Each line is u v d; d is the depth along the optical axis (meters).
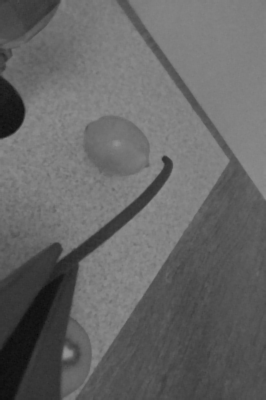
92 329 0.232
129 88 0.312
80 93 0.273
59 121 0.254
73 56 0.277
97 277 0.244
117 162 0.234
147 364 0.258
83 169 0.258
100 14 0.309
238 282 0.357
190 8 0.308
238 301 0.350
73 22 0.285
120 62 0.312
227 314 0.334
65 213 0.239
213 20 0.303
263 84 0.319
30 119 0.238
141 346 0.259
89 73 0.284
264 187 0.419
